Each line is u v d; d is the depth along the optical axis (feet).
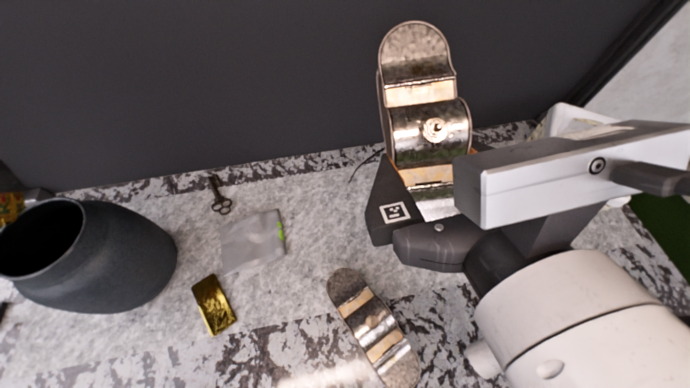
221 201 2.087
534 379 0.348
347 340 1.670
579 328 0.329
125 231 1.419
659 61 2.701
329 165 2.320
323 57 1.608
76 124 1.655
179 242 1.967
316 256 1.927
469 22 1.596
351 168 2.305
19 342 1.635
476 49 1.773
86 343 1.640
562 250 0.433
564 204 0.337
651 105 3.391
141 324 1.697
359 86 1.848
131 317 1.716
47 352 1.612
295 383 1.557
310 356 1.625
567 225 0.384
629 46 1.855
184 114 1.758
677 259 4.576
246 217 1.992
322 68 1.671
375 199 0.683
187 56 1.441
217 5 1.265
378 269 1.886
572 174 0.322
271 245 1.926
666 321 0.314
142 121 1.737
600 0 1.632
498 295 0.416
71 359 1.596
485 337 0.455
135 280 1.471
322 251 1.945
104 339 1.652
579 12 1.678
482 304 0.443
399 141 0.800
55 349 1.620
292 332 1.688
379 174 0.779
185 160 2.134
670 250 4.656
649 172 0.292
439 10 1.498
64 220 1.539
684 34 2.442
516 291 0.396
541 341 0.359
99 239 1.315
